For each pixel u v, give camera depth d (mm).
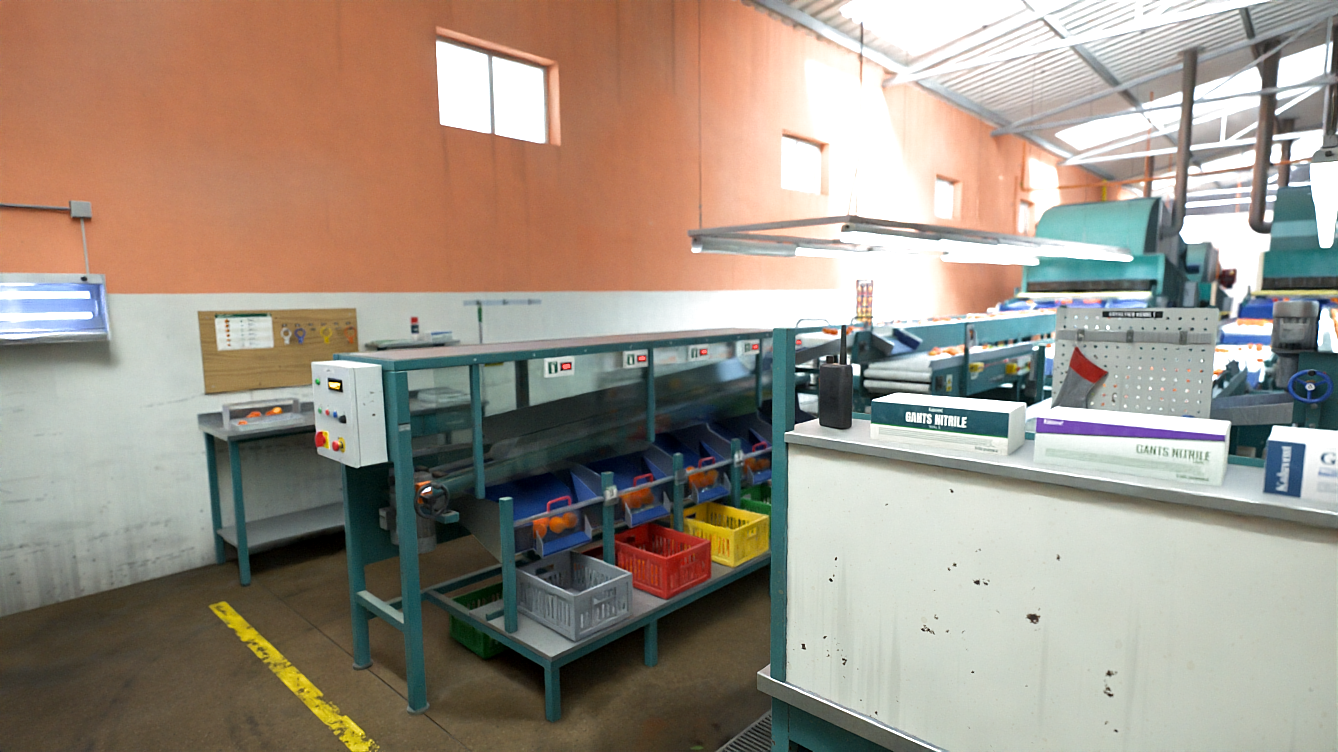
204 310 4047
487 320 5425
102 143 3656
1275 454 816
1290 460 807
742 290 7772
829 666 1219
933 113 11045
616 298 6396
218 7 3984
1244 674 825
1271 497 810
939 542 1063
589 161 6044
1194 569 849
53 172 3525
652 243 6682
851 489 1156
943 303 11912
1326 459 786
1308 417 2608
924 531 1077
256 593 3751
